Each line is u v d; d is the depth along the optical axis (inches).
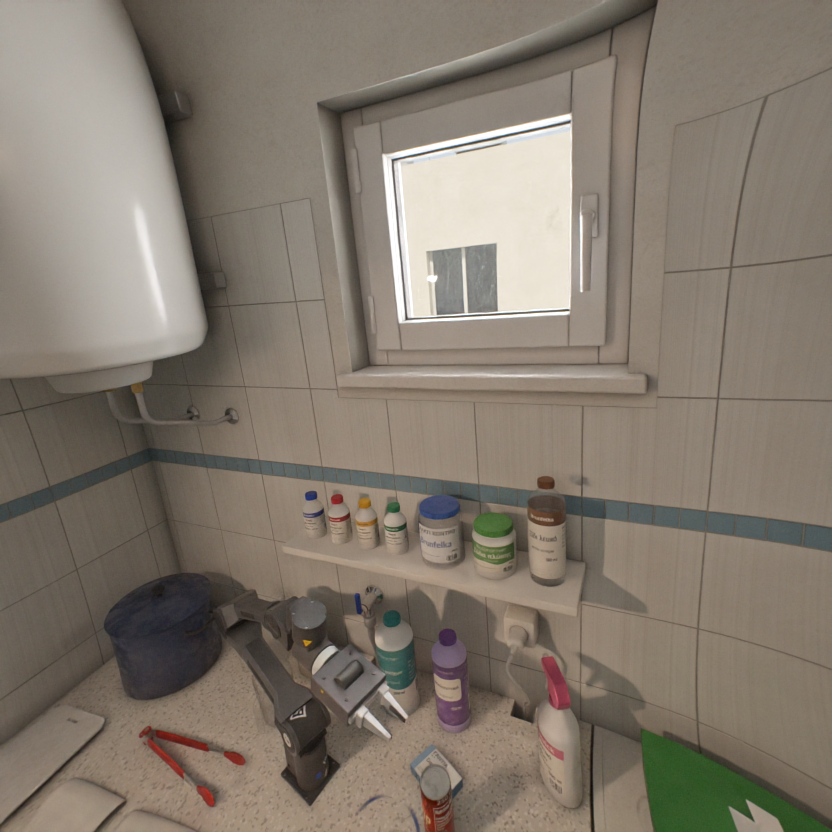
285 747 37.97
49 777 42.21
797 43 24.51
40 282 29.43
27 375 31.14
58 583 47.67
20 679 46.51
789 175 25.28
